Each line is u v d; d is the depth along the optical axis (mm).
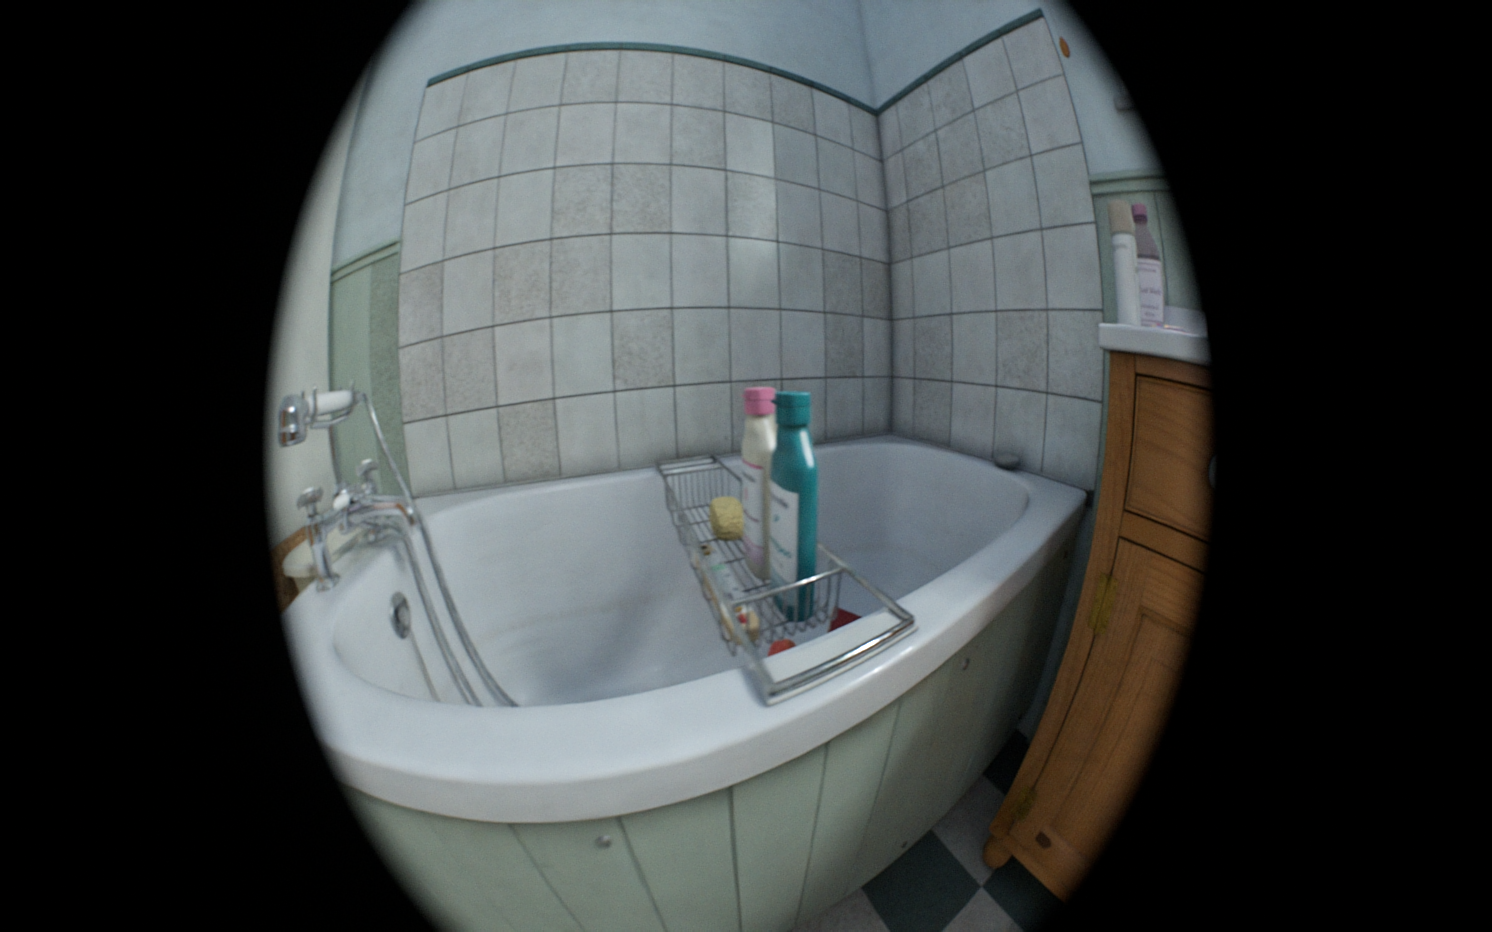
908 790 343
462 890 143
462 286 615
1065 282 490
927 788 372
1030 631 437
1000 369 702
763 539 454
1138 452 213
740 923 279
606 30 626
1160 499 180
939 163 763
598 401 783
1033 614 427
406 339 568
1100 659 245
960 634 283
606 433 800
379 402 548
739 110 792
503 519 649
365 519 324
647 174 741
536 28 547
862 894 411
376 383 538
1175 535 154
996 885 313
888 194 984
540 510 692
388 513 340
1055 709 303
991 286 692
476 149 562
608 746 185
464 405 657
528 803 150
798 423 359
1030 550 347
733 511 578
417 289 563
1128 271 224
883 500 980
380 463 565
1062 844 216
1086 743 236
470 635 570
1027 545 360
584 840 185
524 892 169
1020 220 570
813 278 942
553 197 668
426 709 165
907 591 929
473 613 588
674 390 849
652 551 804
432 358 607
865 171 959
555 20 562
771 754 210
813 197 907
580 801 163
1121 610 224
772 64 807
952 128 686
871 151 957
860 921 363
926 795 378
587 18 596
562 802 158
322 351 407
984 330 734
